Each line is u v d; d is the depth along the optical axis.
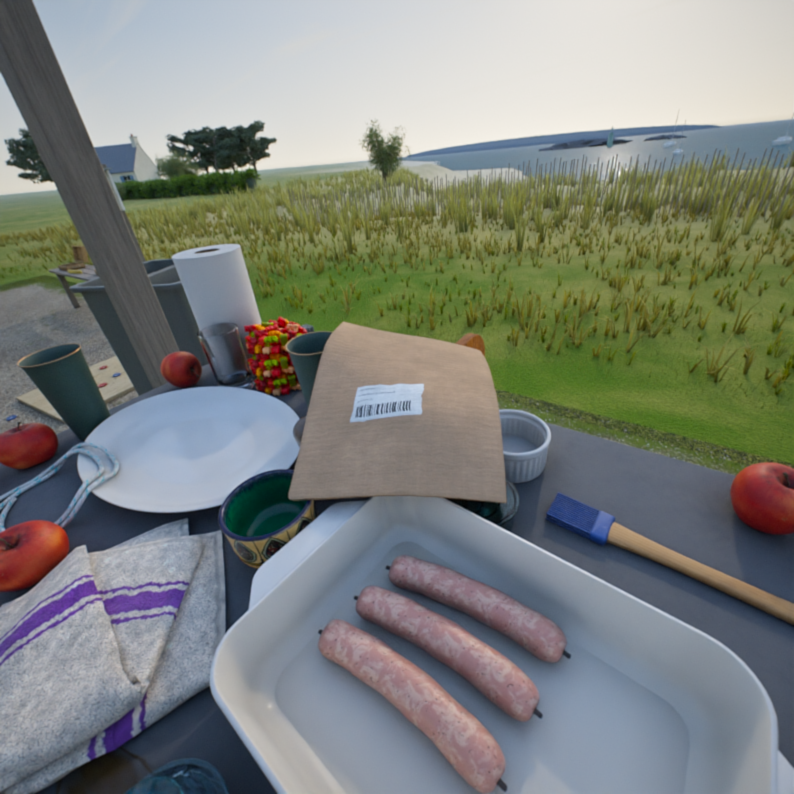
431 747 0.254
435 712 0.248
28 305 4.966
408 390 0.416
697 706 0.255
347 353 0.483
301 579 0.319
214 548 0.404
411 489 0.346
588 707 0.265
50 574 0.372
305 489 0.374
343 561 0.353
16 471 0.554
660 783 0.231
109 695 0.264
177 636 0.319
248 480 0.401
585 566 0.359
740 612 0.314
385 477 0.356
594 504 0.418
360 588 0.352
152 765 0.263
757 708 0.221
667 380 2.233
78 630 0.314
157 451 0.556
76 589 0.340
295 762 0.247
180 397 0.656
